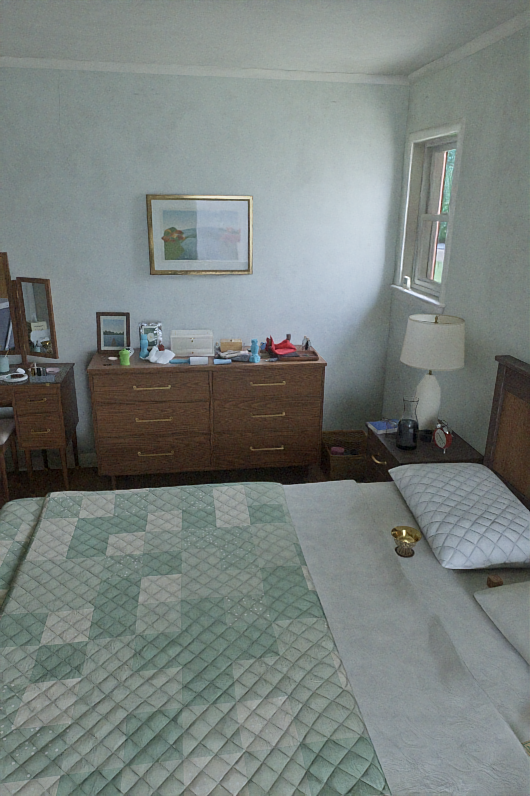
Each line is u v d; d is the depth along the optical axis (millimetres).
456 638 1573
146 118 3226
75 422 3631
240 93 3255
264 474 3775
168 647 1500
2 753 1206
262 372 3352
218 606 1653
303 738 1249
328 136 3401
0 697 1337
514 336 2404
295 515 2174
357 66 3111
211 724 1279
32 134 3168
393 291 3759
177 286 3562
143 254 3468
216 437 3446
